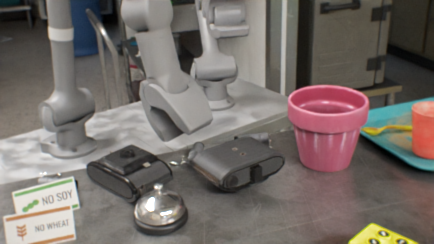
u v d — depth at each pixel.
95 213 0.875
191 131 0.949
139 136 1.304
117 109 1.470
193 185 0.943
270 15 2.162
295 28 2.221
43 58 4.856
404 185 0.924
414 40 4.198
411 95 3.737
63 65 1.144
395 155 1.023
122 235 0.817
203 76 1.411
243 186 0.892
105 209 0.884
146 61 0.956
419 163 0.985
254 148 0.929
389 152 1.035
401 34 4.331
